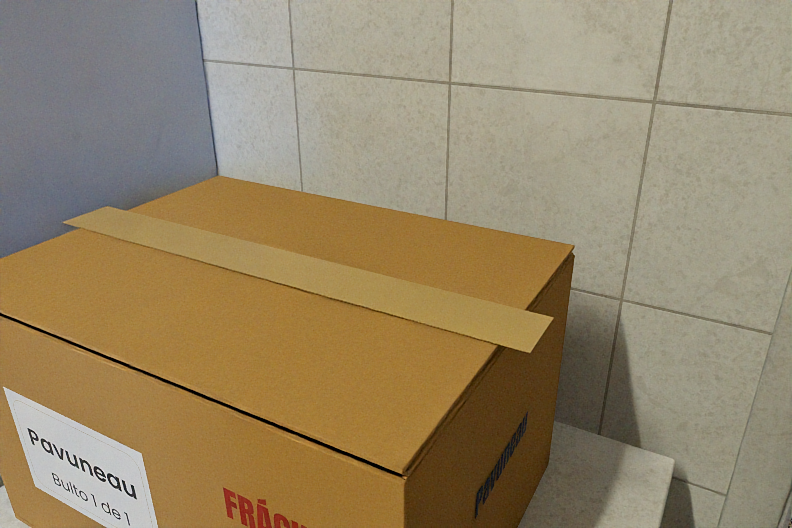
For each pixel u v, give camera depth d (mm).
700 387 652
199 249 528
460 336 410
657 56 558
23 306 447
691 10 532
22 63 614
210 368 379
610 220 633
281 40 742
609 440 673
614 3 558
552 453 656
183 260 514
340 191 783
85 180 699
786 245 564
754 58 523
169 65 765
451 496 377
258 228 574
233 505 389
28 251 530
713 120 555
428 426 332
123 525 475
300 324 424
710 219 587
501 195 680
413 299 451
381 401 351
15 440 515
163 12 742
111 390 410
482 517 452
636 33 559
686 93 557
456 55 646
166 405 384
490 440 428
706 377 645
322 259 515
